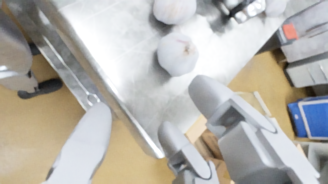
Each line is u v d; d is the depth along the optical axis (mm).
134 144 1014
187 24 220
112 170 912
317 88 2919
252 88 1958
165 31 194
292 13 456
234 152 70
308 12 1944
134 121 151
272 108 2129
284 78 2572
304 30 2066
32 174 728
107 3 159
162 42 157
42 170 750
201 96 96
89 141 58
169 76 182
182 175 102
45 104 809
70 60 719
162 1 159
